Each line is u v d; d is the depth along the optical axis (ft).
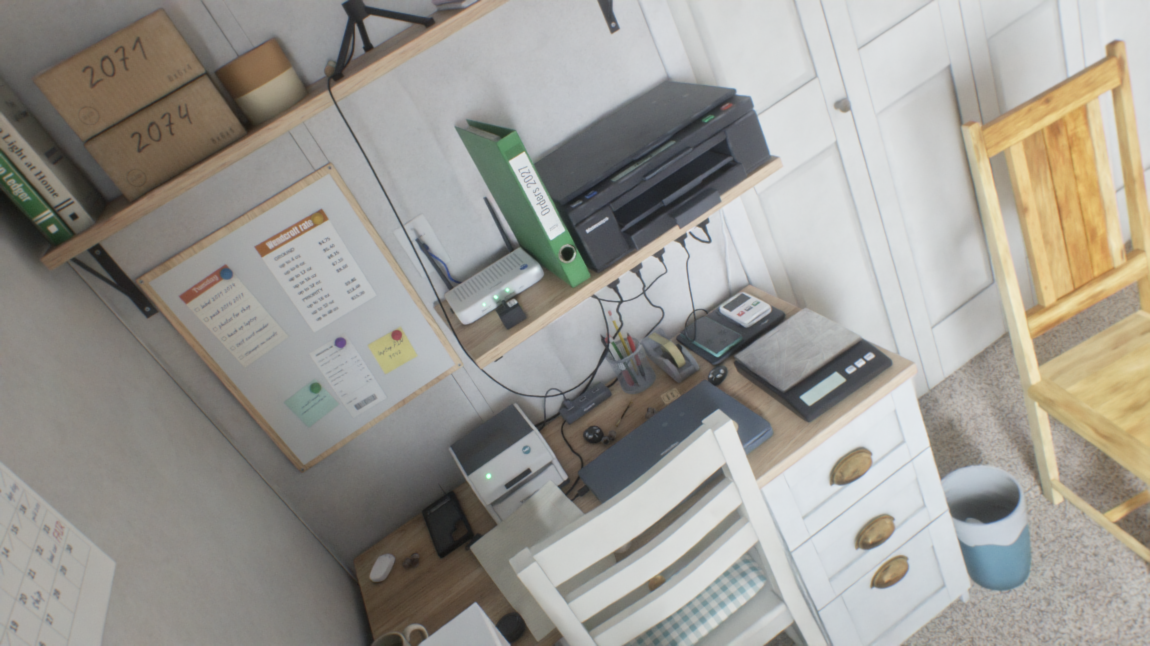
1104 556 5.815
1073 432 6.740
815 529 4.953
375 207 4.964
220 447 4.775
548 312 4.451
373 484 5.604
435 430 5.652
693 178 4.540
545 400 5.733
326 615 4.648
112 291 4.547
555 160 4.961
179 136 3.889
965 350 7.747
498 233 5.338
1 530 2.345
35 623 2.225
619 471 5.012
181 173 3.945
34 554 2.417
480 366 4.398
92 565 2.668
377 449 5.525
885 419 4.902
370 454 5.518
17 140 3.649
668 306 6.071
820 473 4.837
